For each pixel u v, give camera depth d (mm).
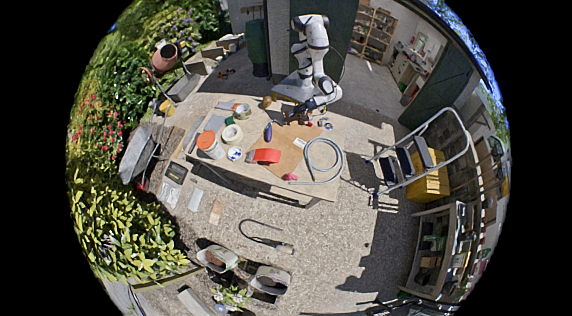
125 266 209
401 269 1080
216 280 1148
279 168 775
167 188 1520
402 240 1265
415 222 1345
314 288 1109
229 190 1573
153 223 792
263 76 2476
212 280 1103
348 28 1070
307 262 1250
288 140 849
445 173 1056
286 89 1103
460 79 536
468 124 631
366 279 1104
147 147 1250
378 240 1308
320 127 900
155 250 618
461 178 769
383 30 2018
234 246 1304
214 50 2695
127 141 1956
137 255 387
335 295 1049
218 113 961
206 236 1329
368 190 1575
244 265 1184
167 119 2116
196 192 1498
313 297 1055
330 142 840
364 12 1863
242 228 1398
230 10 2586
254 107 975
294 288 1115
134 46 881
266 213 1475
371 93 2391
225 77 2469
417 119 1730
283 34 1430
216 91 2357
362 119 2054
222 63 2931
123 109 1434
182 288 954
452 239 509
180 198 1498
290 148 826
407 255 1157
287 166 780
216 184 1598
